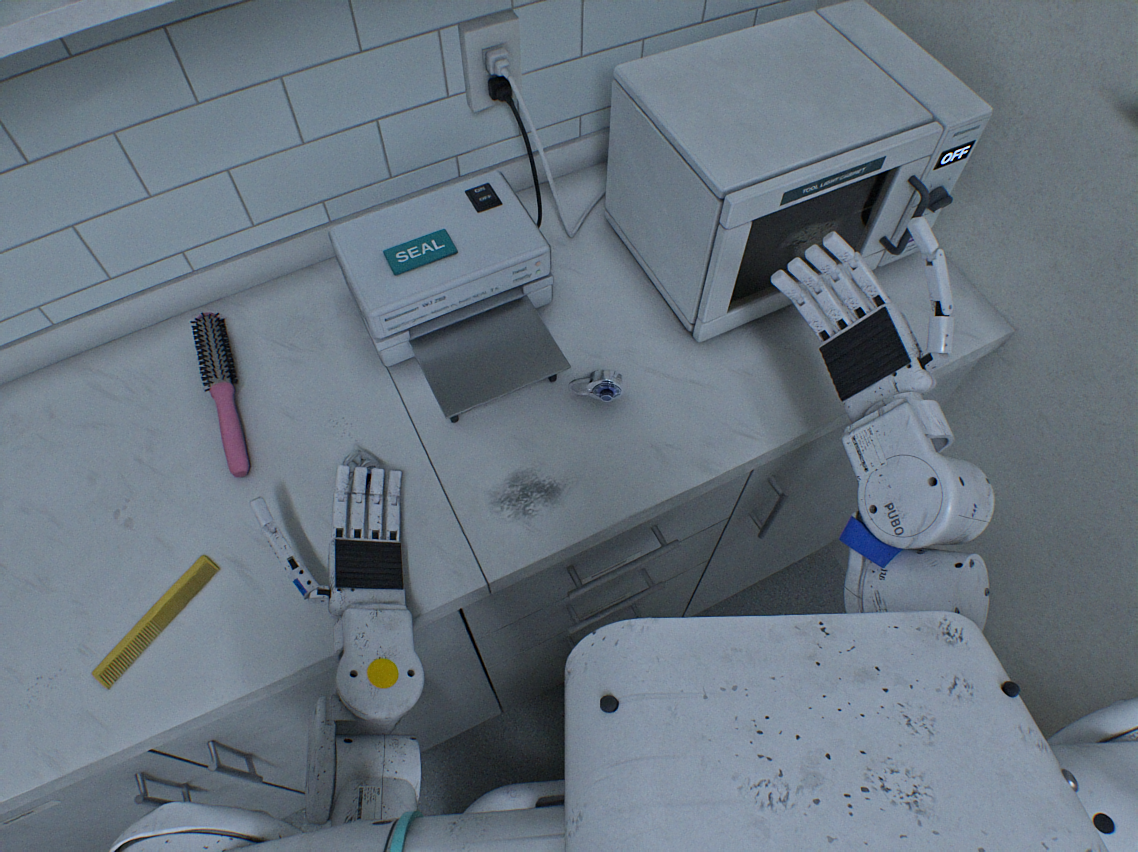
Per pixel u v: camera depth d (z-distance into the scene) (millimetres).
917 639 202
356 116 966
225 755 971
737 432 983
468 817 282
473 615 965
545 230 1156
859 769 168
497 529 916
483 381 958
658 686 190
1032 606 1256
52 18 515
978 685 187
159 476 948
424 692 1156
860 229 1107
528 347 984
